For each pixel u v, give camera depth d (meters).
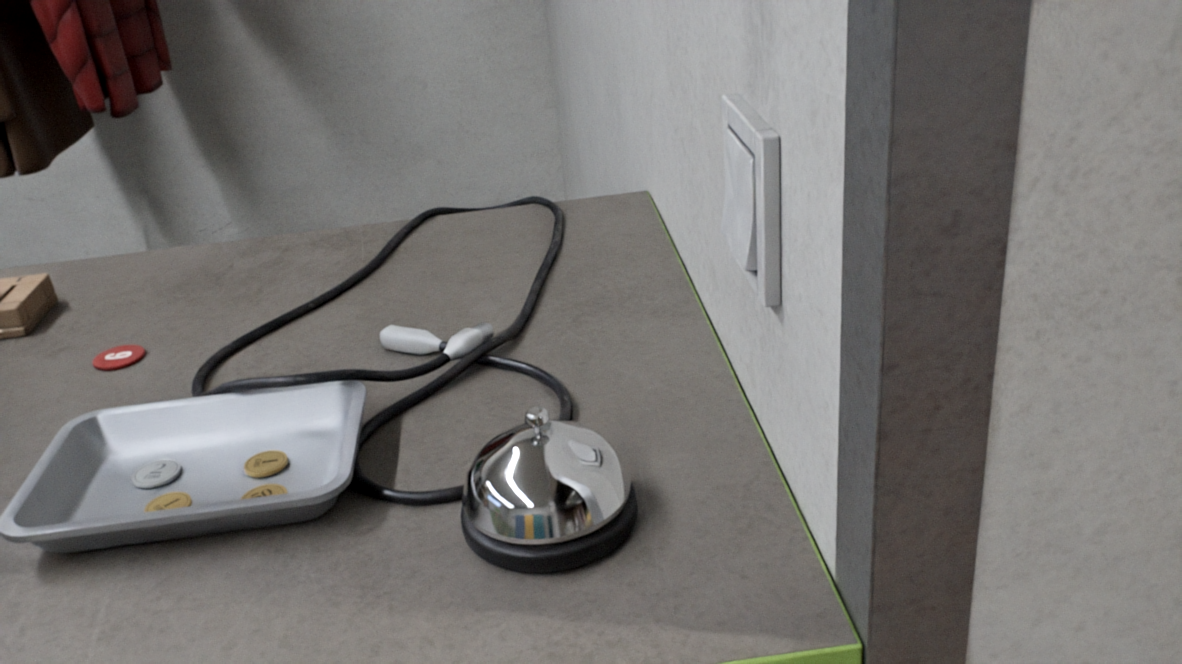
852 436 0.397
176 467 0.572
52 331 0.770
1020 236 0.341
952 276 0.343
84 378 0.695
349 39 2.488
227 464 0.576
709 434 0.563
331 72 2.519
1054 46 0.313
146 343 0.736
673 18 0.689
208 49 2.467
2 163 2.050
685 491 0.519
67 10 1.901
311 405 0.601
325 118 2.567
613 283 0.753
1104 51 0.315
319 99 2.545
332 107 2.557
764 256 0.477
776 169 0.458
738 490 0.516
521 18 2.505
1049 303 0.353
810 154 0.410
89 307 0.805
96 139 2.536
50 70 2.216
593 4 1.242
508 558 0.470
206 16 2.434
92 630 0.467
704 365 0.632
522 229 0.868
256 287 0.809
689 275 0.763
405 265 0.821
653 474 0.535
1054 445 0.380
